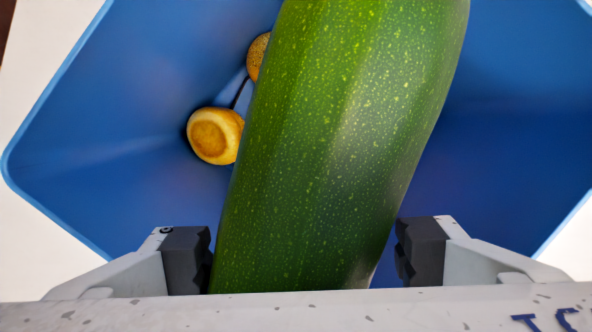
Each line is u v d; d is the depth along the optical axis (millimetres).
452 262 96
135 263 92
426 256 98
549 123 272
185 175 400
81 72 202
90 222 214
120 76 245
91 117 247
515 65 278
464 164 334
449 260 97
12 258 569
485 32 269
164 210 295
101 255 201
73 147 251
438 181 354
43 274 575
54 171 230
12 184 194
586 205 597
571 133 247
